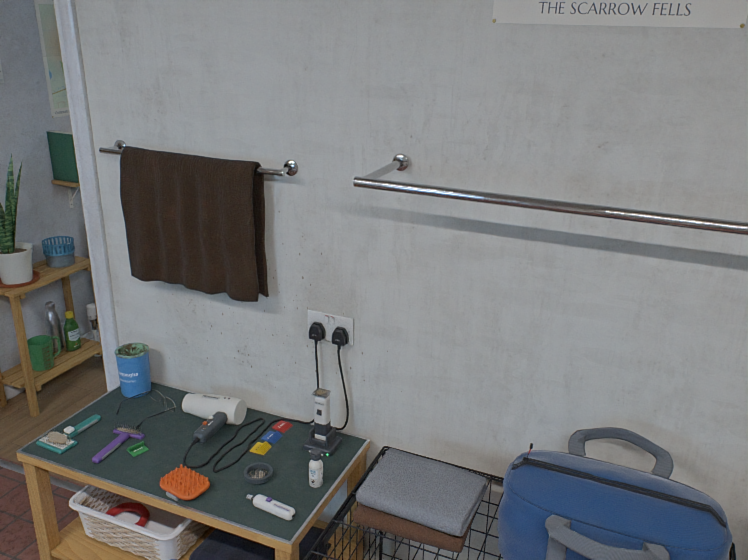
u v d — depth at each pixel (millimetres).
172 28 1885
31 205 3333
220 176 1868
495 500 1969
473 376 1866
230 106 1893
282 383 2143
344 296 1947
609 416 1748
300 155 1856
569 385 1764
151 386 2305
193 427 2088
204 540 2051
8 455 2968
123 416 2137
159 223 2008
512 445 1888
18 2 3104
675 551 1356
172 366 2309
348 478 2066
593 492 1458
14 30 3107
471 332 1825
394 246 1833
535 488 1483
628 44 1460
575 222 1623
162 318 2255
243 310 2110
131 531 2026
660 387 1672
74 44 2011
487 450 1925
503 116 1610
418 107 1683
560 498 1456
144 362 2213
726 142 1448
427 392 1942
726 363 1593
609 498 1443
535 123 1586
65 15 1990
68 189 3517
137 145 2064
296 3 1721
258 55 1809
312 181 1867
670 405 1677
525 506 1470
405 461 1773
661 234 1557
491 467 1938
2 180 3168
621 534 1385
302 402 2136
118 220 2191
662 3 1411
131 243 2078
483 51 1580
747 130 1426
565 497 1457
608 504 1433
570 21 1488
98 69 2029
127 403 2206
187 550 2094
